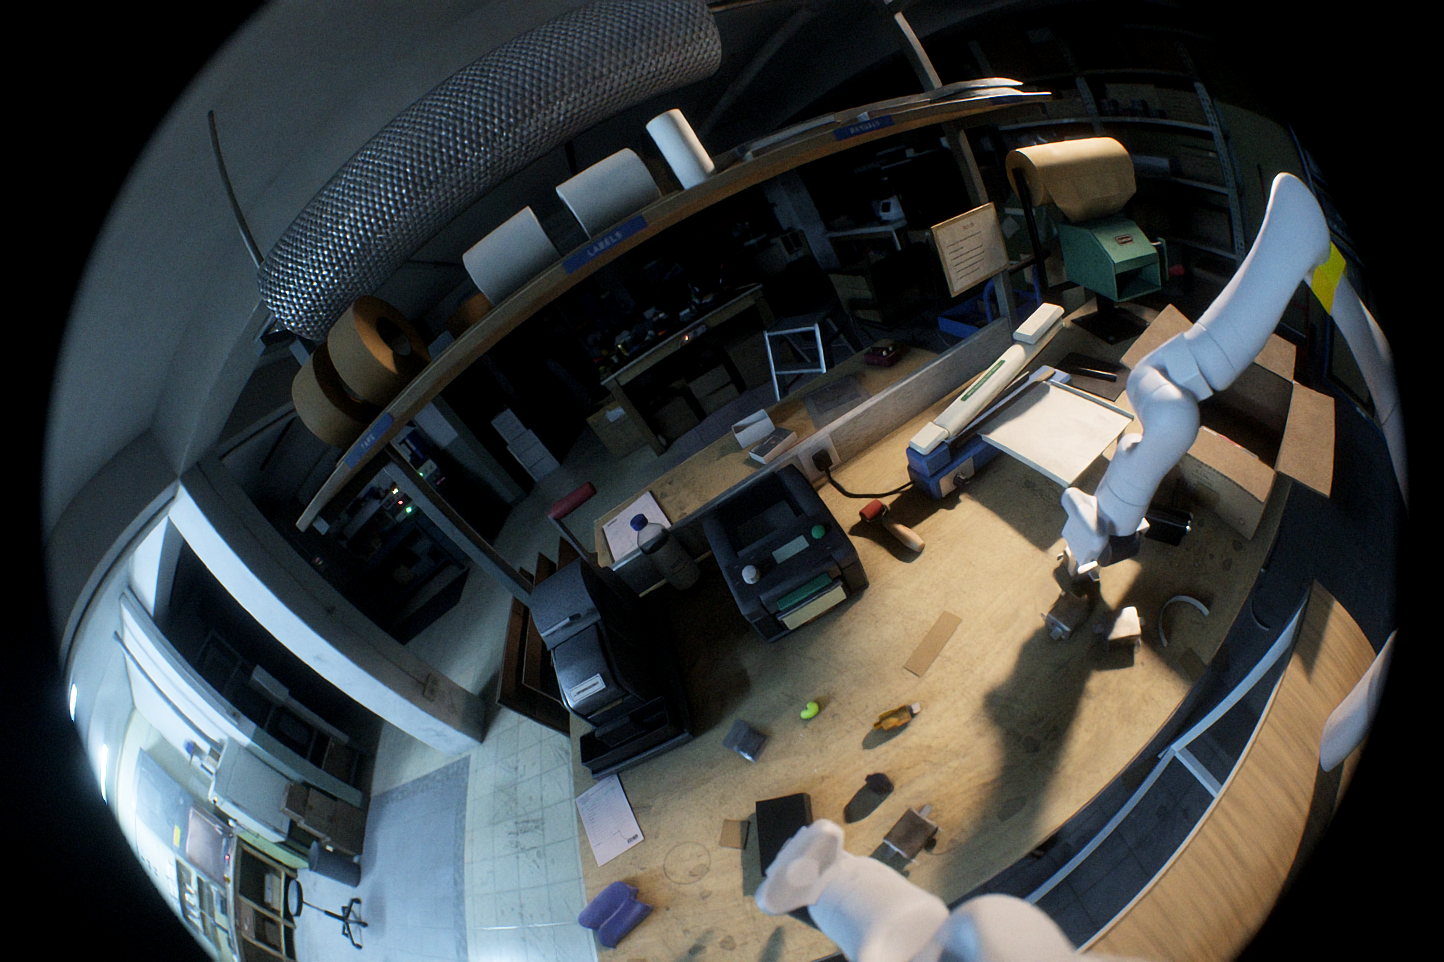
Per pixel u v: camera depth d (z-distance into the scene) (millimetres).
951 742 439
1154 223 1364
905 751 463
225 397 938
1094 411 577
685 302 4115
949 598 591
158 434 662
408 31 425
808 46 2143
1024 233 2152
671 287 4819
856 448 936
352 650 1606
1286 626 213
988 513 657
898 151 3486
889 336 3305
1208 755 507
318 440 3653
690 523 912
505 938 1049
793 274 5488
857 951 146
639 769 627
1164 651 332
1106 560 389
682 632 824
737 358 3606
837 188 7243
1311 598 150
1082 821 678
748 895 400
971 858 318
